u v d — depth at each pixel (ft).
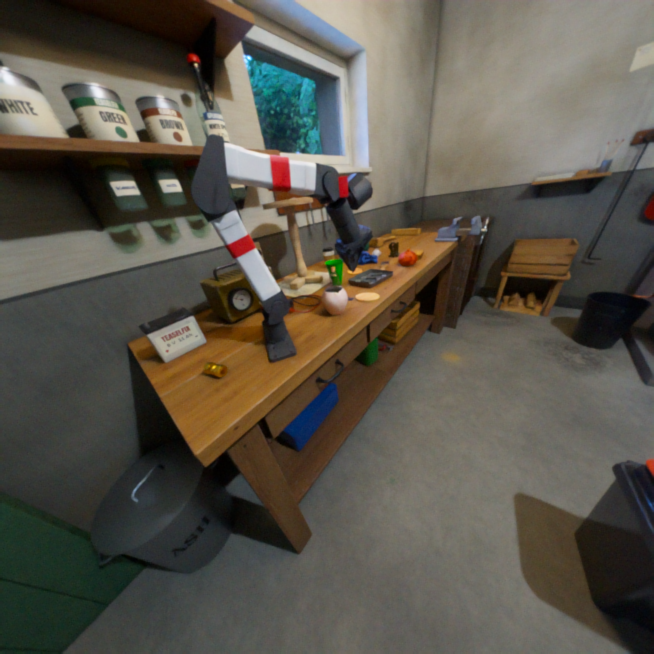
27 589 2.011
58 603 2.218
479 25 5.334
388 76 4.704
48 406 2.107
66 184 1.861
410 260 3.340
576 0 4.439
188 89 2.301
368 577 2.542
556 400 4.135
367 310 2.311
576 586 2.292
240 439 1.525
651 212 4.934
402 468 3.487
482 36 5.381
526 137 5.684
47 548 2.051
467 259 5.493
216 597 2.569
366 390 4.221
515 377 4.727
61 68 1.705
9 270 1.755
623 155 4.917
